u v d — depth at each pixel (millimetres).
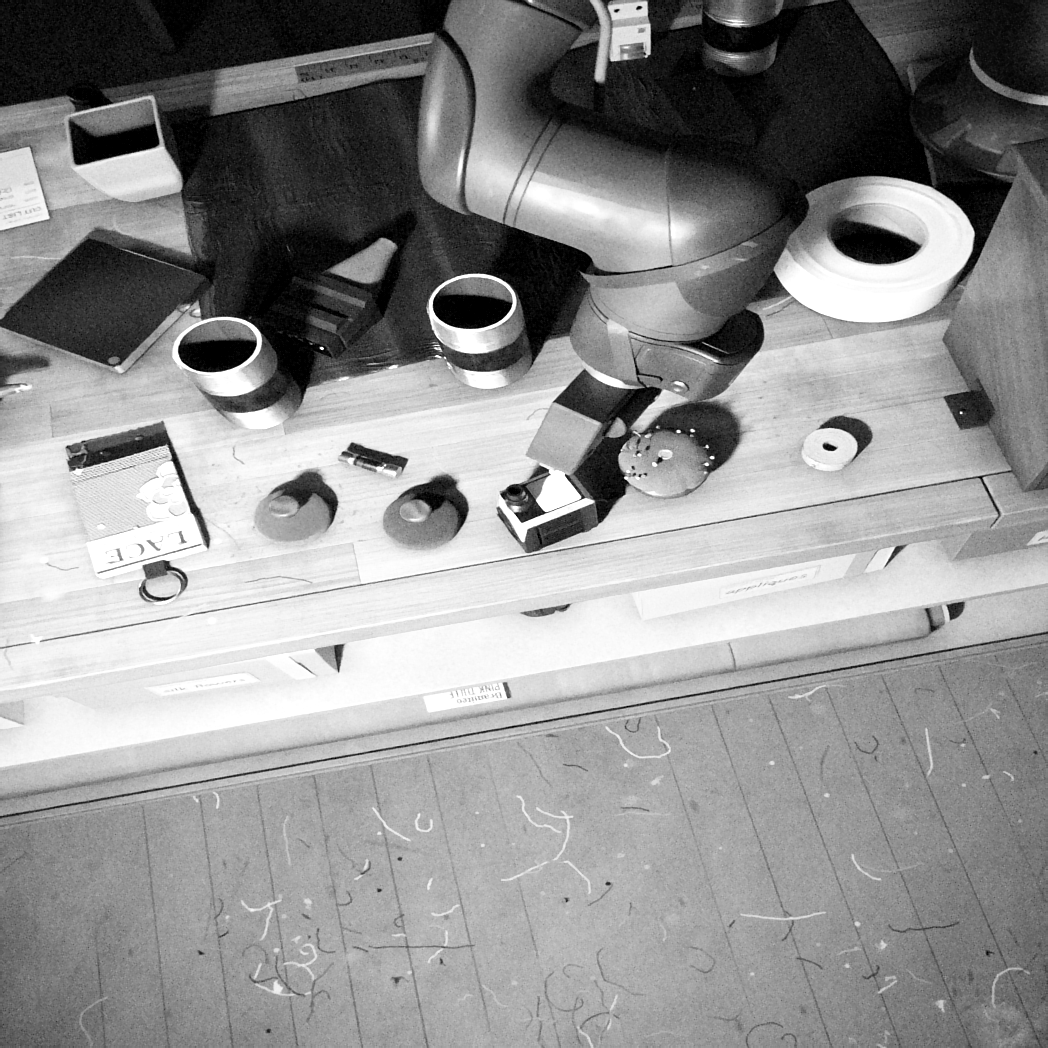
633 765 1830
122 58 2653
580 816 1800
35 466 1098
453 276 1162
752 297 705
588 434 781
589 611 1429
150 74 2622
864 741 1820
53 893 1806
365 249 1141
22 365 1153
